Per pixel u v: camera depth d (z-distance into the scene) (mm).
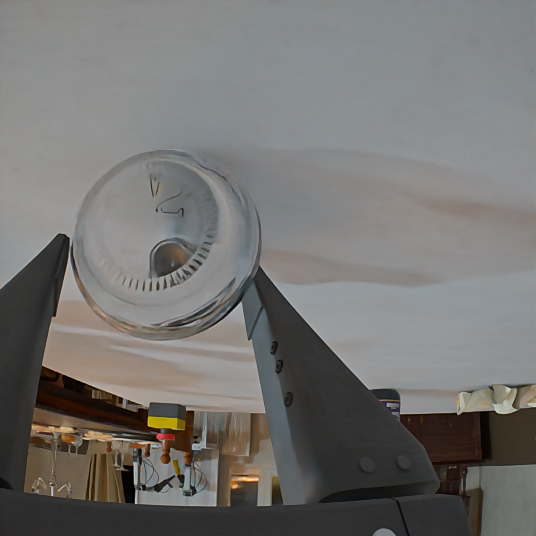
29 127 158
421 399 828
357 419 122
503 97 134
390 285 297
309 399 124
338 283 297
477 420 4303
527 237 224
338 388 131
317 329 398
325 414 120
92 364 616
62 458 5028
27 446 103
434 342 431
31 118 154
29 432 107
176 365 581
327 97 144
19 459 90
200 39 123
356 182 190
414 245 241
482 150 162
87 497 4772
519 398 674
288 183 193
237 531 78
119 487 4695
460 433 4288
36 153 174
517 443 3693
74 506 71
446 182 185
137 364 591
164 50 127
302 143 168
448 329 388
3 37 115
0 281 320
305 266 274
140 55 128
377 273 279
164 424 994
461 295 309
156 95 145
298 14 114
